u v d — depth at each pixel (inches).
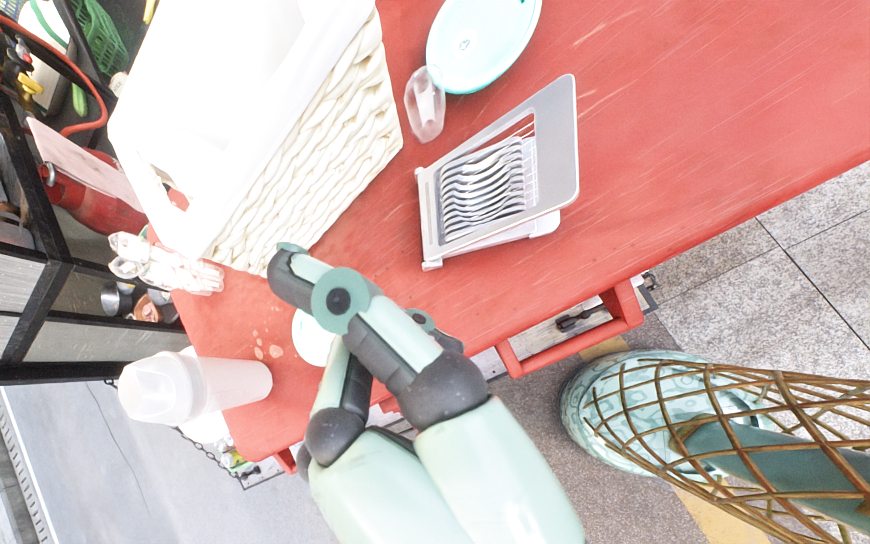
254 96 10.36
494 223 8.46
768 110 6.96
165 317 38.55
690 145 7.58
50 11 37.67
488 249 9.93
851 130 6.47
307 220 11.28
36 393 121.46
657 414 29.39
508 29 8.39
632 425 23.81
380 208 11.48
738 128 7.19
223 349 16.42
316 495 2.39
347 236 12.24
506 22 8.39
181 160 10.56
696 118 7.49
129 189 30.04
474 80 8.90
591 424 30.72
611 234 8.47
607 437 31.41
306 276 2.30
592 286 8.88
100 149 46.43
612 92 8.14
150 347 40.17
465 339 10.59
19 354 29.78
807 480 17.80
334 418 2.22
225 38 8.92
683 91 7.54
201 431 31.85
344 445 2.14
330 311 2.20
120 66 50.48
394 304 2.20
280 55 10.02
